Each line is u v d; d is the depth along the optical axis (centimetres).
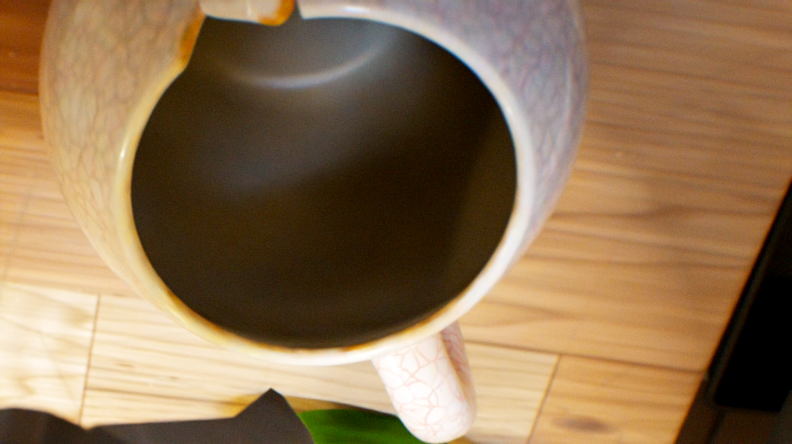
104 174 25.4
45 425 10.2
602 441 39.2
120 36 24.7
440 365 28.2
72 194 26.9
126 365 38.0
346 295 30.4
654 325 37.1
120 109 24.7
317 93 32.7
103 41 25.0
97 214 26.2
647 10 32.4
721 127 34.0
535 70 24.6
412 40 31.9
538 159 25.0
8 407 10.4
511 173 29.5
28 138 34.3
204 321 26.8
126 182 25.2
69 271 36.4
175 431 12.0
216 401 38.6
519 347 37.5
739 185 34.9
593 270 36.2
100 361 37.9
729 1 32.3
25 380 38.3
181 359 37.8
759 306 117.8
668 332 37.2
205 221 31.3
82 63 25.4
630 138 34.2
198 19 23.9
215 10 23.8
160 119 31.5
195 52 32.2
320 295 30.6
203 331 26.8
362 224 31.4
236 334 27.1
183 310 26.6
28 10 32.6
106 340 37.5
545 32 24.8
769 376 116.2
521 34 24.4
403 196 31.4
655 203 35.2
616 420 38.8
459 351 30.9
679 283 36.4
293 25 32.0
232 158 32.2
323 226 31.6
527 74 24.4
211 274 30.5
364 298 30.2
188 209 31.2
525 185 25.1
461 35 23.7
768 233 106.9
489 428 39.0
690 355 37.6
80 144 25.8
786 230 113.8
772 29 32.7
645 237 35.7
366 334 28.4
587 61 26.3
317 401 38.6
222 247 31.1
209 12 23.8
